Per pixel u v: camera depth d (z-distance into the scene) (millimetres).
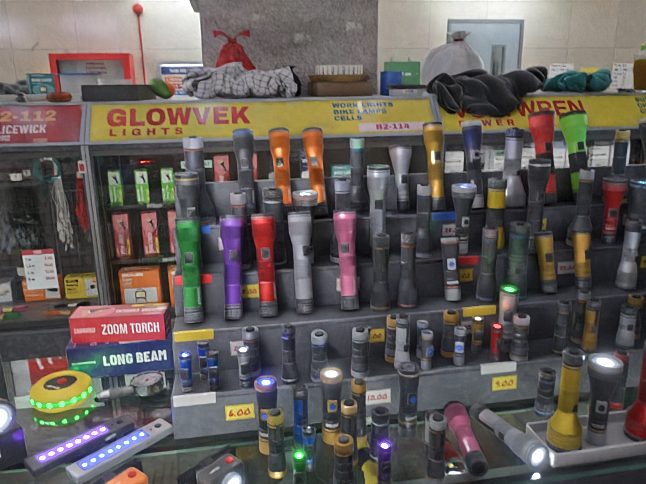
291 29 2505
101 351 999
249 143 1038
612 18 6368
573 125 1141
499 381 904
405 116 2167
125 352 1009
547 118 1119
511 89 2254
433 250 1075
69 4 5371
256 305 967
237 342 892
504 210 1043
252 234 932
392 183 1111
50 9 5353
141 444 805
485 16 6106
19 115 1951
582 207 1072
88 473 746
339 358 932
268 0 2457
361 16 2544
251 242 1018
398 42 6014
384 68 6042
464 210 1025
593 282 1077
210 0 2416
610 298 997
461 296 1019
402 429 829
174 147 1990
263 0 2453
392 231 1062
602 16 6341
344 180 981
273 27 2489
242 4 2442
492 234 956
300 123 2089
